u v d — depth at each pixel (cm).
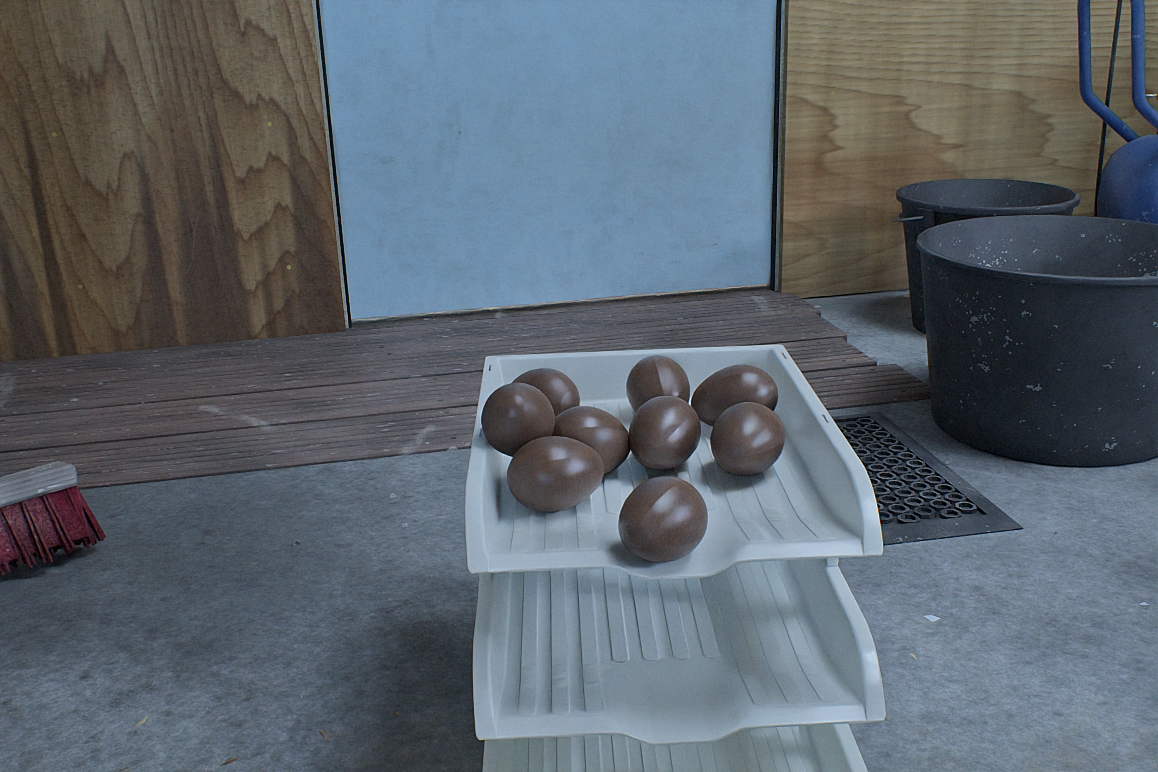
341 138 207.7
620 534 77.8
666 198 223.5
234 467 157.0
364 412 174.3
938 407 162.2
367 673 109.4
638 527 76.3
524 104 212.3
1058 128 231.5
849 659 83.9
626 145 218.6
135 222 201.9
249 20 195.1
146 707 105.3
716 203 225.9
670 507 77.0
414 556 132.0
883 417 167.4
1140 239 166.9
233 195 203.8
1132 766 92.6
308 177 205.4
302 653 113.2
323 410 175.7
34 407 180.4
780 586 99.1
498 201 217.1
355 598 123.2
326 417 173.2
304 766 96.4
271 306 211.5
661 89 216.5
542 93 212.3
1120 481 144.6
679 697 84.2
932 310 157.4
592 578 101.8
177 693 107.3
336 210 210.1
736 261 230.7
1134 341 140.5
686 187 223.6
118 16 190.8
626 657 89.4
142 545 137.0
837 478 85.8
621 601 97.7
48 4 188.1
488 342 205.4
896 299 230.3
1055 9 223.2
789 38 214.6
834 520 84.8
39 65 190.8
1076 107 230.8
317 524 140.9
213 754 98.3
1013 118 228.9
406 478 153.4
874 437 159.7
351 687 107.3
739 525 84.1
